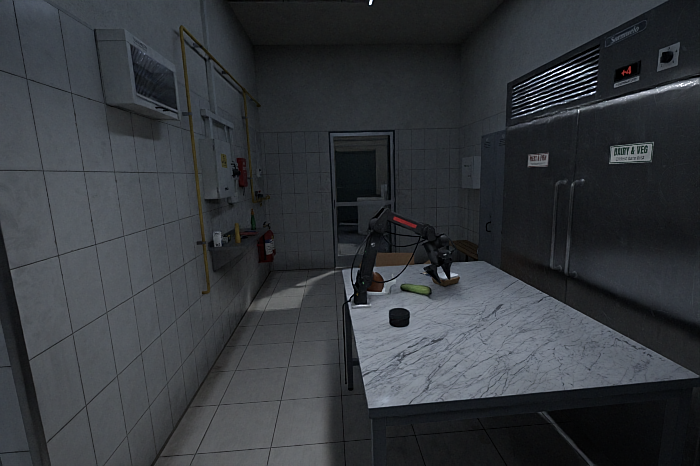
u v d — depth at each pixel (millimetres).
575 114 1664
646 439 1353
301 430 1978
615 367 1036
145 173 1832
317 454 1804
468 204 5004
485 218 3442
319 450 1830
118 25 1645
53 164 1220
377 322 1408
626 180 1394
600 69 1500
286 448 1850
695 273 1142
